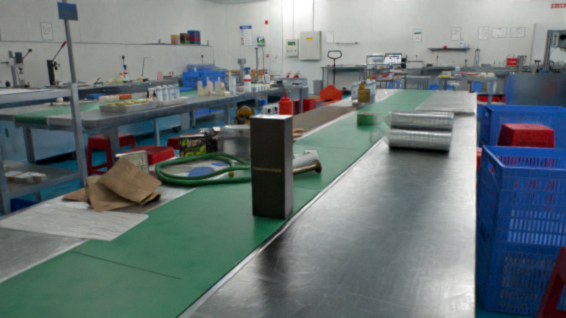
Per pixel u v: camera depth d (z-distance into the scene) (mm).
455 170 1230
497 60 10544
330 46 12237
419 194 1022
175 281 634
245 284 627
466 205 944
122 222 864
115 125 2566
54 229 836
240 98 3763
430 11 10928
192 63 7641
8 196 1846
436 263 683
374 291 604
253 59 13359
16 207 2527
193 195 1029
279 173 845
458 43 10825
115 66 6011
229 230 819
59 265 686
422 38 11157
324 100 10091
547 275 1903
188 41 7825
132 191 991
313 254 720
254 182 870
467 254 712
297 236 793
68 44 2224
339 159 1368
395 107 2711
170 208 942
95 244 763
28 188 1961
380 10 11437
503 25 10317
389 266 675
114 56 5977
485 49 10600
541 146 2957
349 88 12144
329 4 11973
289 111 1643
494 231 1758
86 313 555
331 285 622
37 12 7667
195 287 617
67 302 581
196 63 7751
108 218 891
